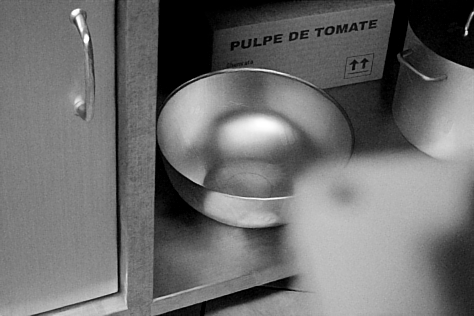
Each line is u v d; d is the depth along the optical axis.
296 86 1.733
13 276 1.418
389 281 0.130
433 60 1.690
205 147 1.744
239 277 1.574
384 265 0.132
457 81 1.679
